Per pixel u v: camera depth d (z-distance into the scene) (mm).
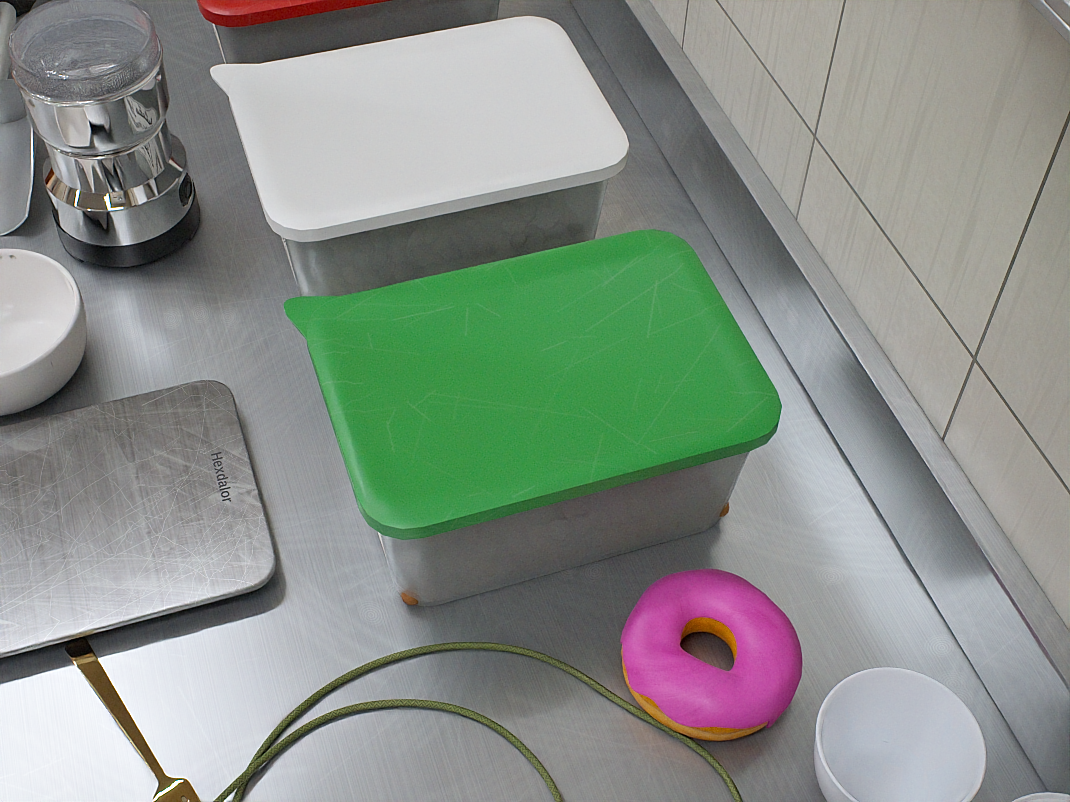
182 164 1008
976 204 745
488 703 806
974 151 735
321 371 813
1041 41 660
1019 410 752
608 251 882
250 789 769
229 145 1113
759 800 771
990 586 785
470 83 991
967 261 766
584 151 946
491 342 833
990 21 694
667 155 1107
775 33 922
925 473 826
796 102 917
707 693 770
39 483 875
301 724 794
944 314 802
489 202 924
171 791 756
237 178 1088
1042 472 744
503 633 835
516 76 997
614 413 800
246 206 1068
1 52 1112
